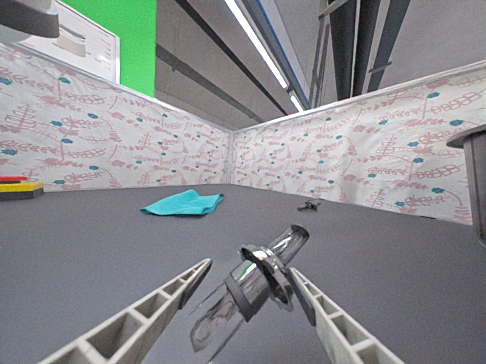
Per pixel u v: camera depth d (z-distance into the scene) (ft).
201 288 0.325
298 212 1.045
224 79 10.299
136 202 1.047
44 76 1.162
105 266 0.376
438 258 0.520
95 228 0.591
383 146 1.358
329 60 7.996
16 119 1.103
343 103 1.495
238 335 0.237
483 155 0.558
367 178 1.465
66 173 1.323
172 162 2.131
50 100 1.196
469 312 0.306
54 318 0.245
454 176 1.072
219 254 0.462
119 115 1.550
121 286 0.318
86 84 1.338
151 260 0.412
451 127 1.072
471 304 0.327
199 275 0.184
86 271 0.355
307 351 0.221
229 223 0.741
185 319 0.257
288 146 2.112
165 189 1.744
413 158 1.189
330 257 0.484
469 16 5.557
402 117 1.256
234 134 3.092
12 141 1.102
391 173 1.297
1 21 0.186
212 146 2.692
